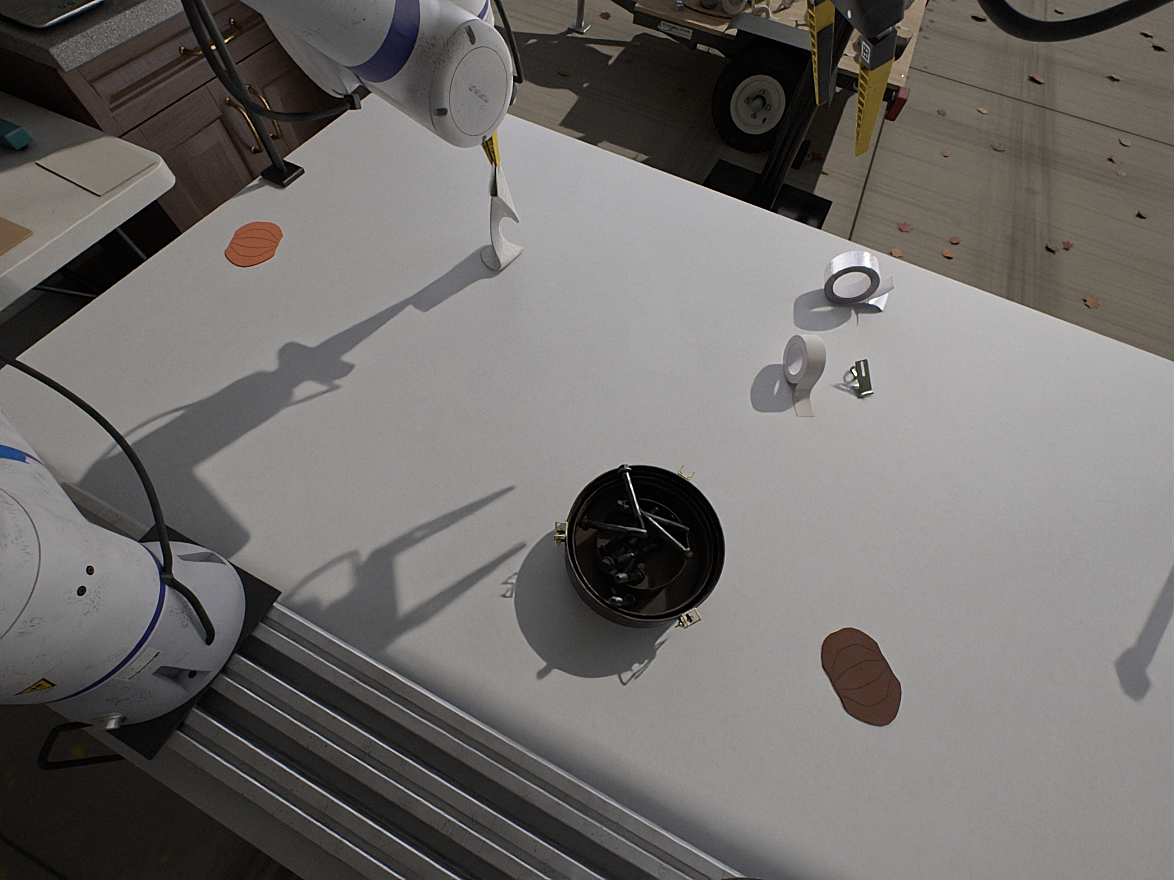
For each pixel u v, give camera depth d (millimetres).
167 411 765
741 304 954
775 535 743
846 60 2133
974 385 903
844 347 923
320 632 601
